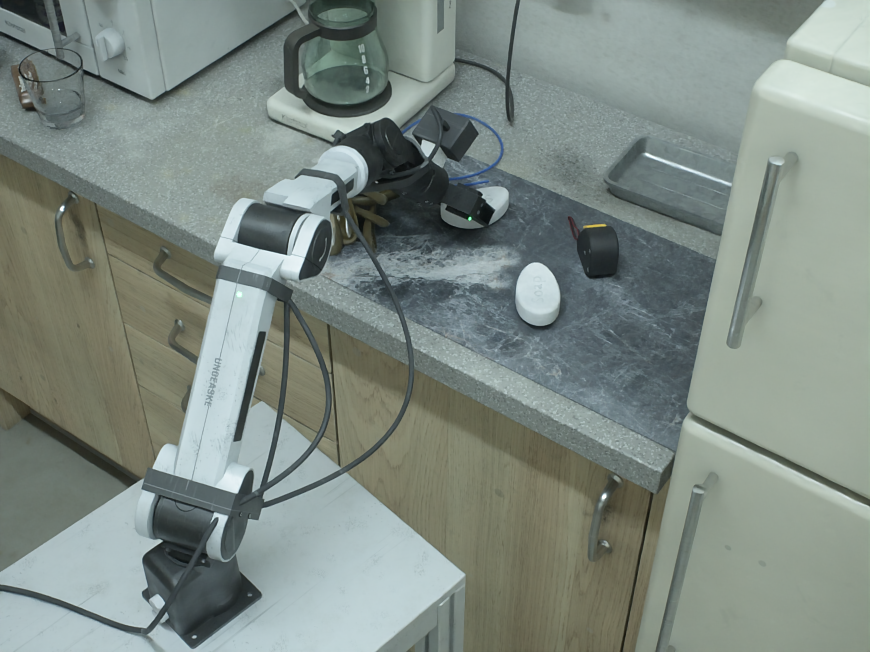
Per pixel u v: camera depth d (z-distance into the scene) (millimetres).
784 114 900
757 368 1058
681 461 1186
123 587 1273
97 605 1257
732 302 1032
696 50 1721
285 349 1207
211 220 1631
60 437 2552
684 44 1727
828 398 1030
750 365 1061
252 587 1269
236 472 1168
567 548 1581
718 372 1088
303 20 1969
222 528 1146
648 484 1345
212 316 1169
